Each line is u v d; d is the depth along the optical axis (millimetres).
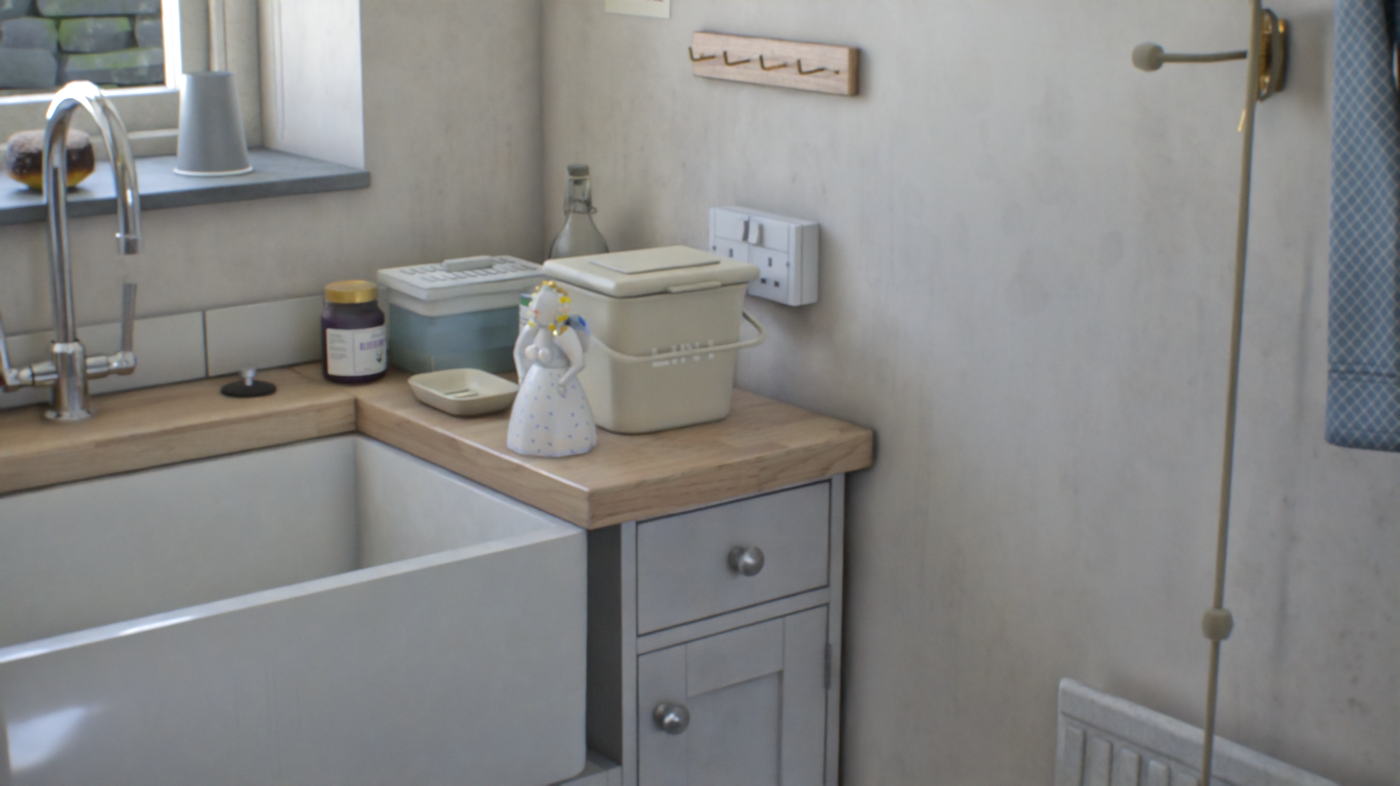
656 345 2121
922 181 2070
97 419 2194
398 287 2370
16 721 1652
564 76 2538
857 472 2210
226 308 2365
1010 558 2046
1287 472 1767
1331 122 1682
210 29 2589
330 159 2511
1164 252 1839
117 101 2541
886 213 2118
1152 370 1869
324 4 2469
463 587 1894
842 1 2125
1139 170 1849
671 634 2104
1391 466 1683
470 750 1936
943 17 2014
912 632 2176
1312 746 1785
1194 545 1859
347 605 1822
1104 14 1855
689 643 2122
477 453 2106
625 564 2050
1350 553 1727
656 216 2429
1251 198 1756
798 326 2253
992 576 2070
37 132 2276
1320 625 1761
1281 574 1786
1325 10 1672
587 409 2084
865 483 2203
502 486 2077
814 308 2228
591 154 2516
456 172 2527
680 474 2019
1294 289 1735
